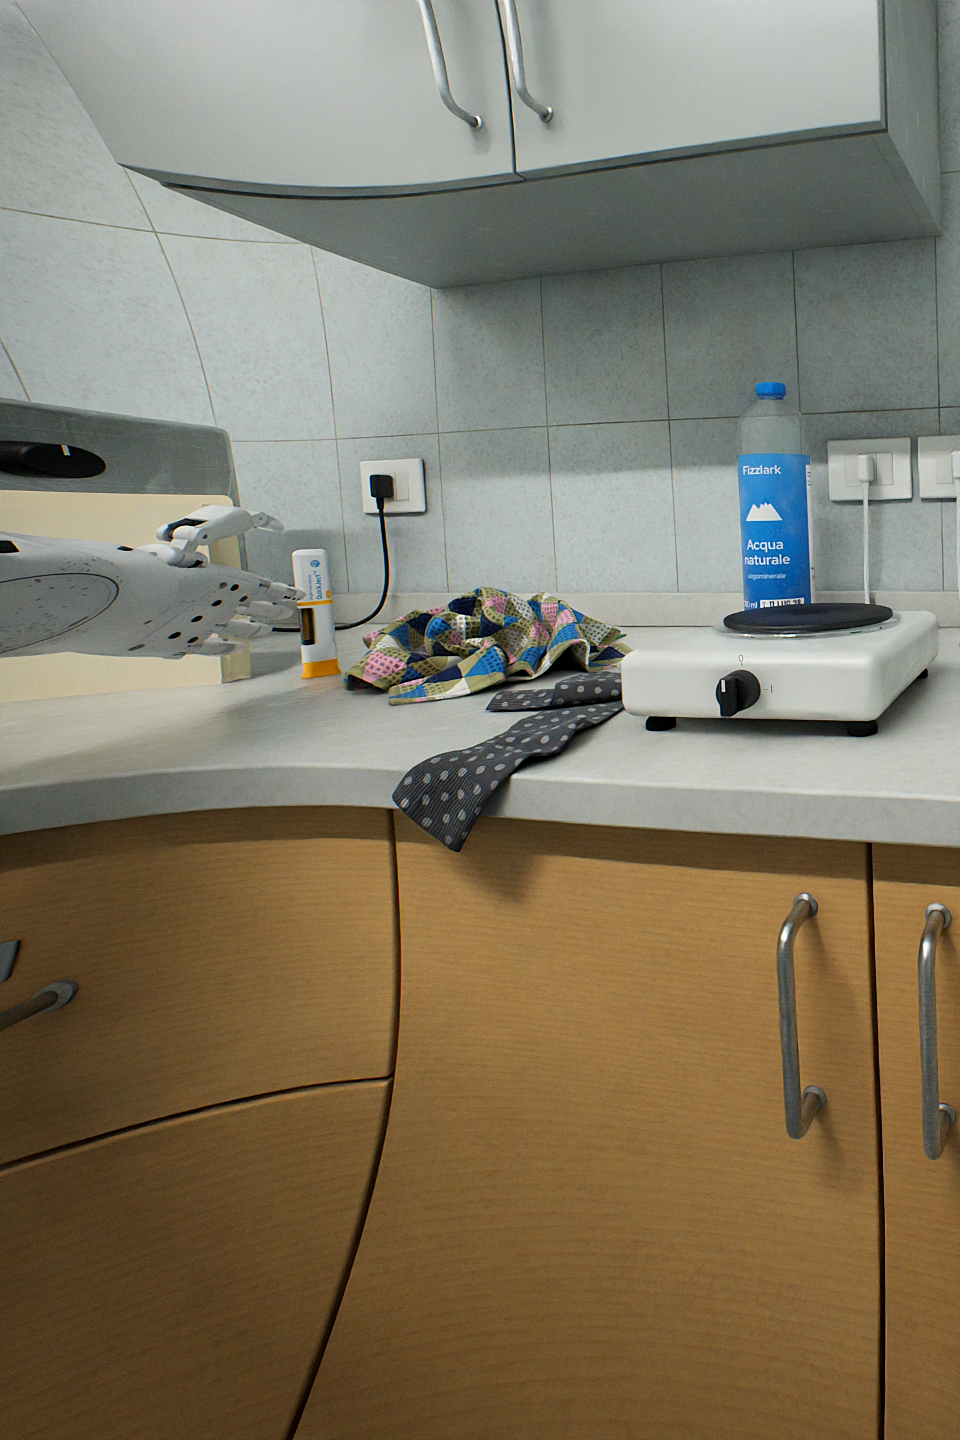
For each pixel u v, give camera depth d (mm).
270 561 1238
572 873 491
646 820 454
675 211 884
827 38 698
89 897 555
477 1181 520
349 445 1193
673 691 539
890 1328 469
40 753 592
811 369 1035
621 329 1085
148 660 773
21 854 558
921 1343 466
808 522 920
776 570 894
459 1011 517
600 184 802
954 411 1001
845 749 503
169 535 606
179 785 517
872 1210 467
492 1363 520
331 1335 537
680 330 1068
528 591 1147
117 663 774
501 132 770
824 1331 478
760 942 468
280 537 1231
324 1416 537
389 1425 530
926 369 1004
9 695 777
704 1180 489
